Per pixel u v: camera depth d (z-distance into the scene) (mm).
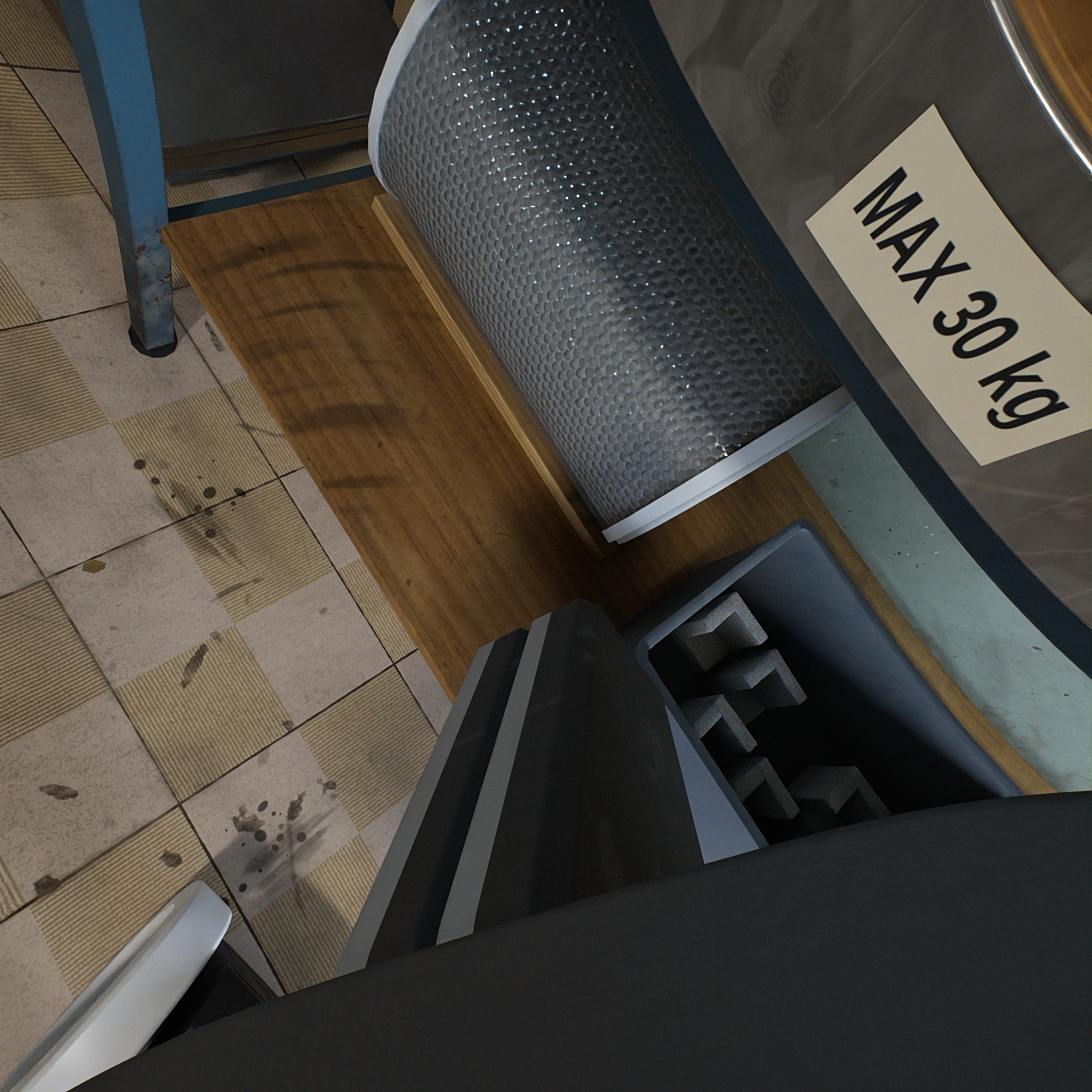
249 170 1044
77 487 825
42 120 947
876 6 157
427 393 784
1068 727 928
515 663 81
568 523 804
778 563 776
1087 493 163
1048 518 169
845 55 161
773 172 177
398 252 826
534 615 751
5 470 803
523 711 66
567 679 67
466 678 85
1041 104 147
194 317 943
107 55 564
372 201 834
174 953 575
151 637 806
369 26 1094
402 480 739
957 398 169
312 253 781
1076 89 148
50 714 749
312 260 778
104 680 776
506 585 749
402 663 907
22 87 950
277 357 727
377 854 828
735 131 180
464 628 715
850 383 221
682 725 599
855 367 218
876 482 934
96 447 846
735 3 172
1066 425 160
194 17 975
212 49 973
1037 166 149
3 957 687
